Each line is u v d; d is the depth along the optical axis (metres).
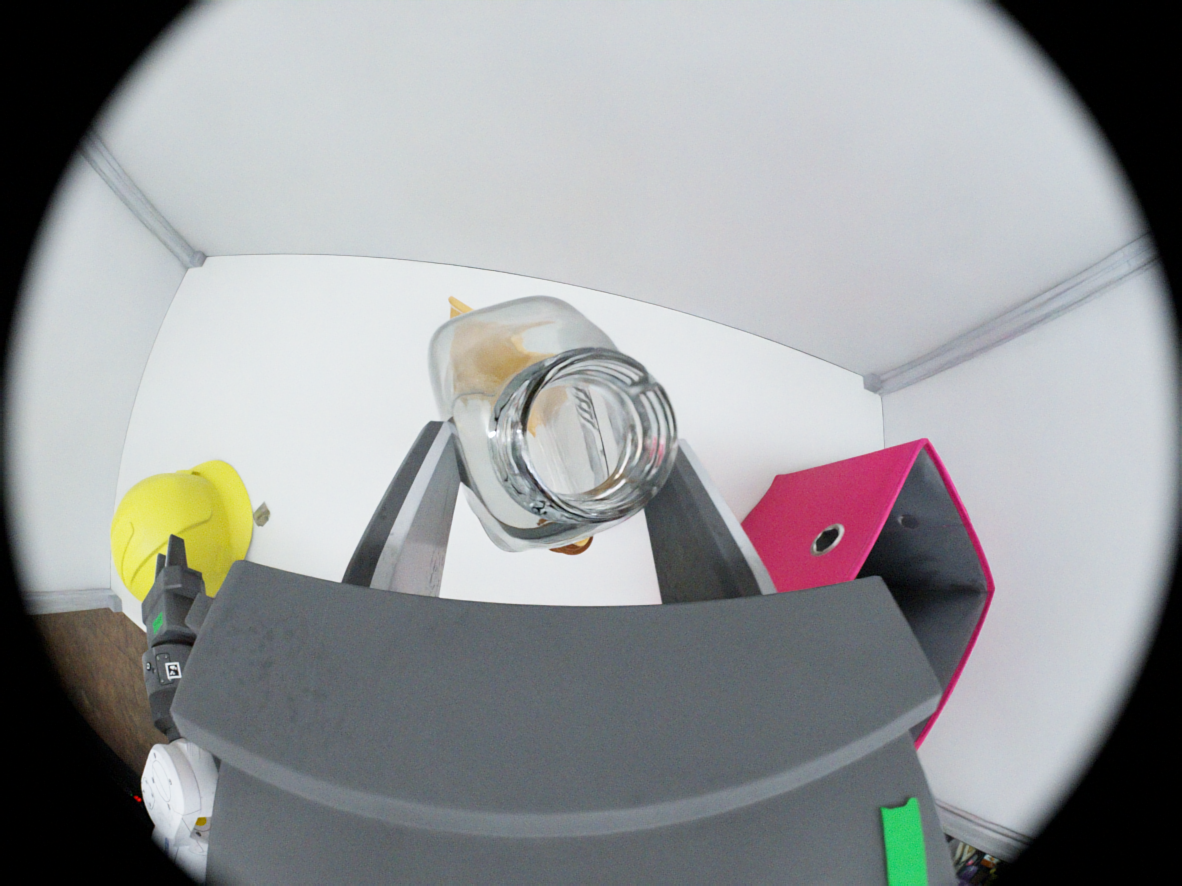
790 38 0.149
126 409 0.349
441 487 0.081
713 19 0.153
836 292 0.437
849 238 0.339
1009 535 0.302
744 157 0.284
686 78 0.215
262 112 0.205
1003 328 0.323
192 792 0.075
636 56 0.202
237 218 0.373
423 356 0.498
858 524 0.280
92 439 0.260
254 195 0.335
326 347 0.474
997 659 0.254
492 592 0.451
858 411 0.611
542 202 0.395
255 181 0.309
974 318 0.361
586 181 0.356
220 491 0.380
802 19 0.128
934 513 0.318
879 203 0.275
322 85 0.201
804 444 0.571
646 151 0.304
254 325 0.456
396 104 0.248
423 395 0.487
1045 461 0.259
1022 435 0.304
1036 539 0.254
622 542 0.492
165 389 0.396
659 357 0.556
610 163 0.327
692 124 0.262
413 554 0.060
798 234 0.362
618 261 0.488
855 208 0.295
